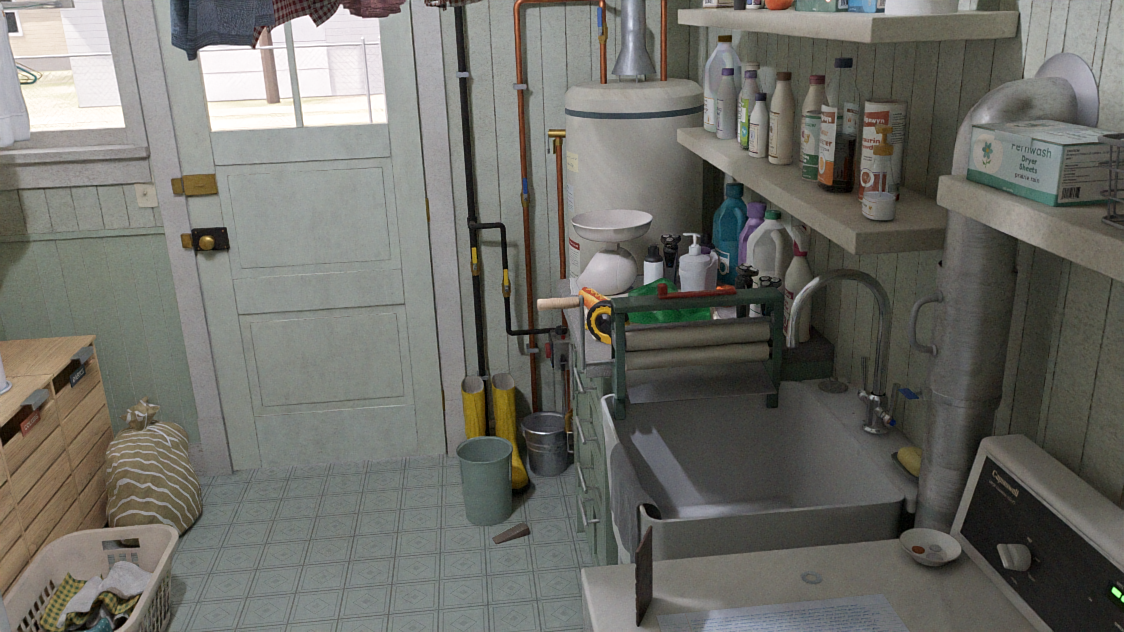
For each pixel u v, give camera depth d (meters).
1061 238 0.982
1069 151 1.017
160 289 3.365
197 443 3.565
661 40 2.960
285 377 3.513
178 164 3.212
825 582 1.343
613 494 1.904
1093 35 1.260
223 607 2.808
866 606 1.287
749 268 2.323
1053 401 1.402
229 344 3.442
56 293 3.330
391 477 3.541
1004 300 1.370
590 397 2.482
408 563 2.994
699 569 1.384
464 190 3.368
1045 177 1.046
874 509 1.651
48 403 2.867
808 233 2.363
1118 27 1.211
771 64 2.573
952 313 1.396
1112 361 1.265
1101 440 1.299
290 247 3.354
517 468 3.449
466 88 3.196
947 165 1.666
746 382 2.117
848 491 1.903
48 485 2.817
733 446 2.199
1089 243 0.938
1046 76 1.355
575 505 3.299
